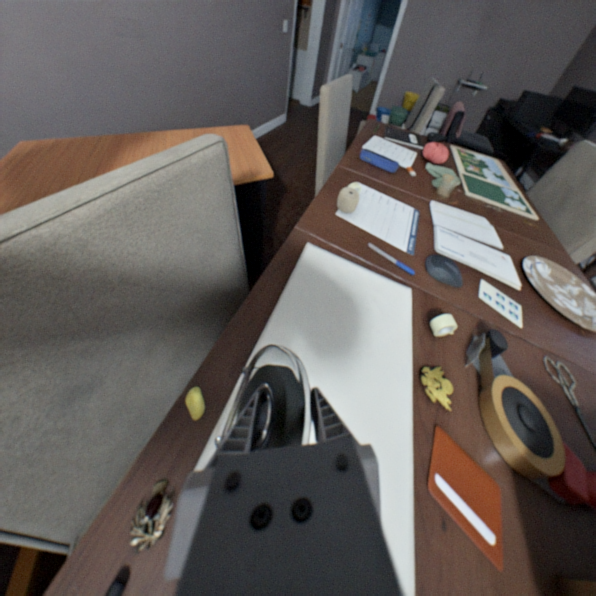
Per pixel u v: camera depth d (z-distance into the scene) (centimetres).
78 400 33.1
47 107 96.1
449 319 47.8
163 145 94.8
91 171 75.1
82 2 95.6
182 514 9.6
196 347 54.7
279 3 217.5
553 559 29.3
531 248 78.8
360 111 404.7
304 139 271.1
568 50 269.4
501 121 279.9
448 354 46.7
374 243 67.9
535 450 33.9
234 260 61.1
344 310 48.7
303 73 375.9
